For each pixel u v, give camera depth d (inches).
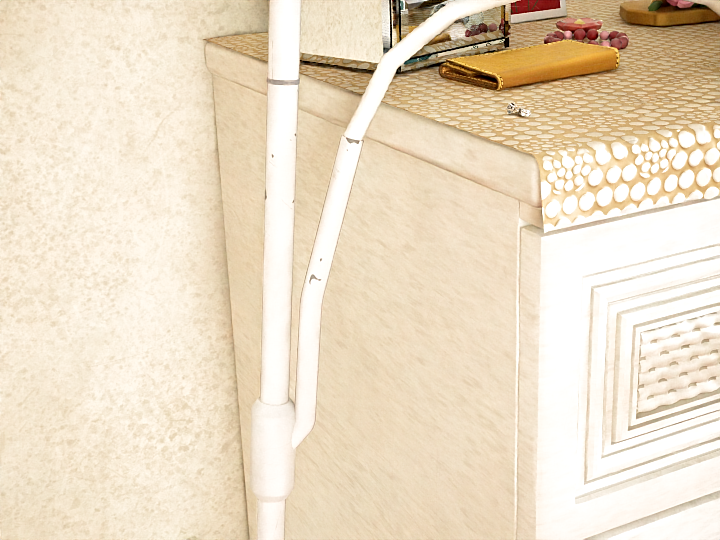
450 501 29.54
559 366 25.03
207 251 42.11
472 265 26.32
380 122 28.42
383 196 29.64
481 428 27.38
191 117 40.33
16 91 37.29
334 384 34.92
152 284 41.48
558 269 24.21
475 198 25.65
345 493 35.79
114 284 40.80
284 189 27.35
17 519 41.68
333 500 36.81
